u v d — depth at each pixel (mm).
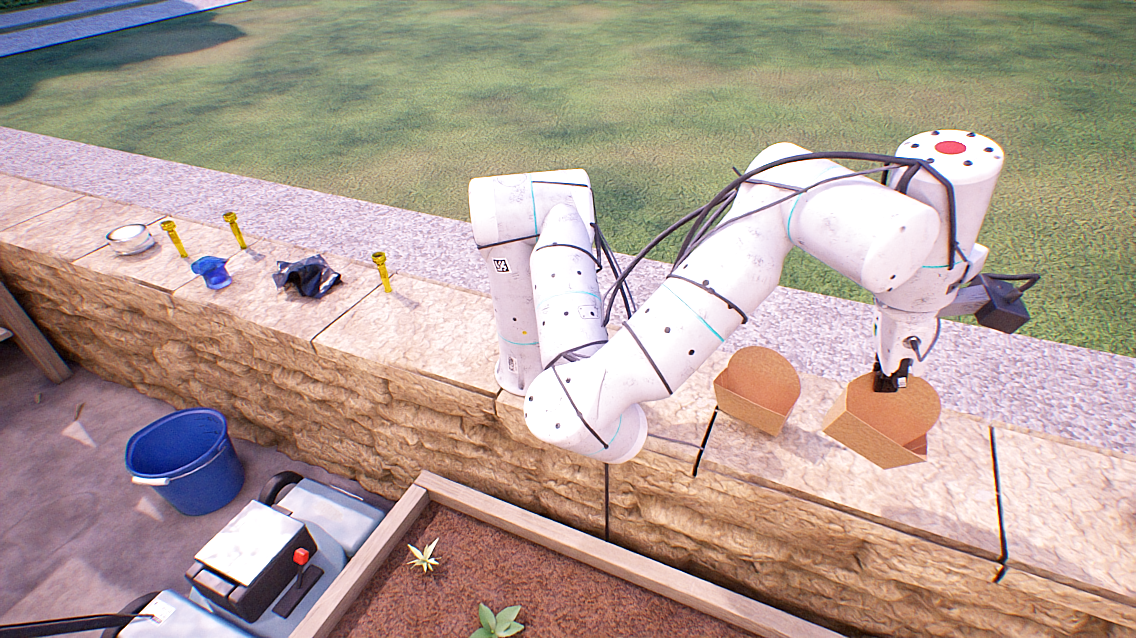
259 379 1659
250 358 1568
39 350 2082
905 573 968
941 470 997
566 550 1148
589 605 1081
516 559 1157
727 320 690
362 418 1504
